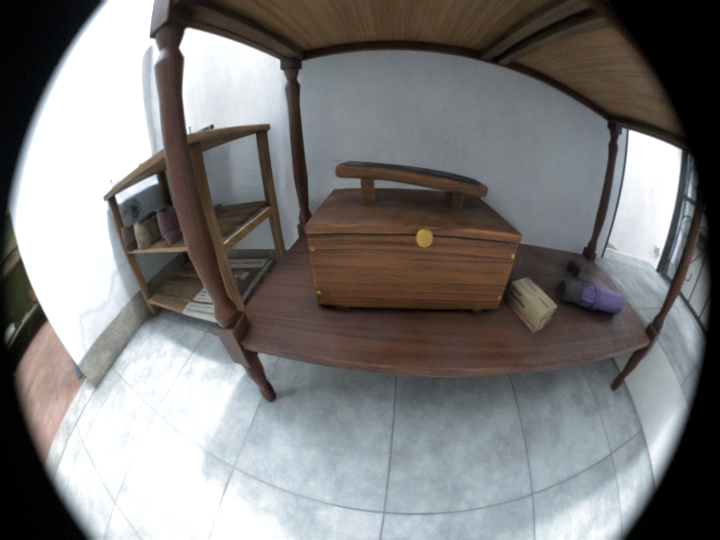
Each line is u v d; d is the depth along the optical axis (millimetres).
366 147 524
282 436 363
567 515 118
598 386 299
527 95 338
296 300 382
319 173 581
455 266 285
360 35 301
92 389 304
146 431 295
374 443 353
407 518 233
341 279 319
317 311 358
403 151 513
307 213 583
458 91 396
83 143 211
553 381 371
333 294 336
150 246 460
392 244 281
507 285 380
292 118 445
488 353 265
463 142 464
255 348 307
